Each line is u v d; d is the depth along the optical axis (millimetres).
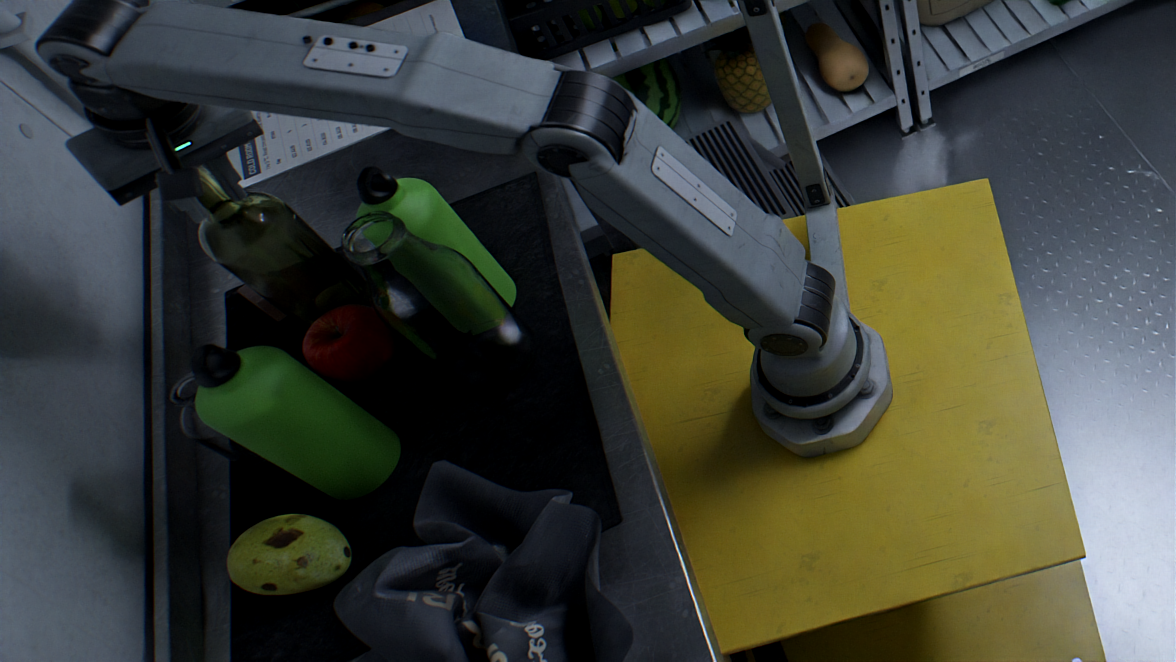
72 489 843
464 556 845
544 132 767
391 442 964
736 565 1097
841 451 1178
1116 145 2287
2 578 738
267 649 866
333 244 1138
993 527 1122
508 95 771
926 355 1257
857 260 1347
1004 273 1333
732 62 2040
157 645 832
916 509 1135
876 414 1186
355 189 1187
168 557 879
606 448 984
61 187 1007
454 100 747
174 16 733
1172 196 2195
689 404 1216
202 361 779
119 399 950
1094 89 2397
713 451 1179
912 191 2205
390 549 920
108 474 892
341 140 1231
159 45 716
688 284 1324
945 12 2274
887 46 2060
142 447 952
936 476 1159
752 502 1141
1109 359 1946
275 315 1064
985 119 2338
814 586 1083
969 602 1653
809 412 1112
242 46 730
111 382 950
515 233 1142
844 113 2148
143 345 1022
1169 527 1742
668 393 1226
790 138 1177
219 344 1058
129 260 1063
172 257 1095
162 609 850
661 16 1755
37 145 1000
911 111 2354
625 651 802
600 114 788
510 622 828
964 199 1411
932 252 1355
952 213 1396
